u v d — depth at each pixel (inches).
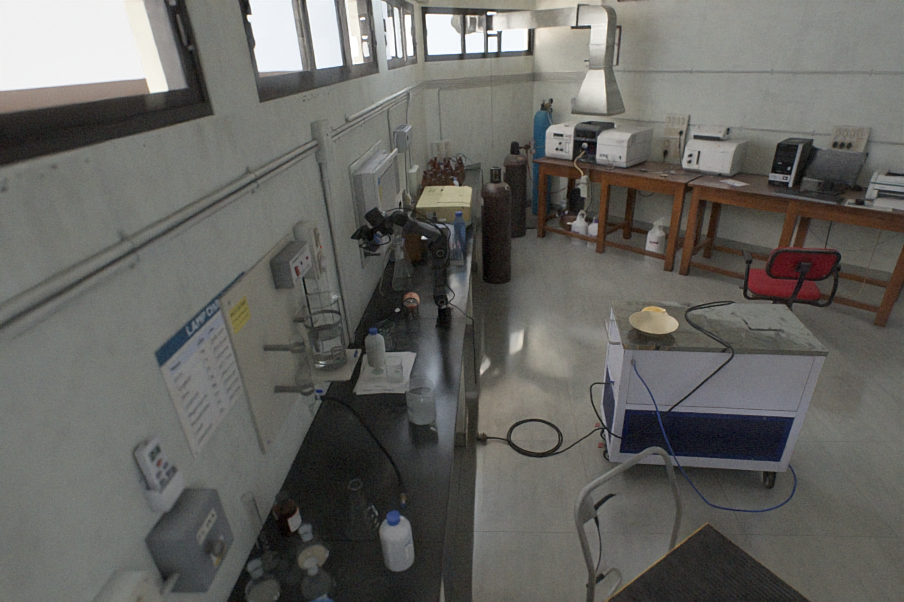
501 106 236.35
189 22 46.06
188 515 41.05
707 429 93.86
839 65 166.23
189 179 45.55
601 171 195.39
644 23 202.81
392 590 51.30
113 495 36.10
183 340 44.21
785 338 87.51
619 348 93.39
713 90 194.30
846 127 168.69
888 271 176.76
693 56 194.87
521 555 87.61
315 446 70.42
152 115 40.91
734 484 99.94
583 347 146.65
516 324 159.90
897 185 144.96
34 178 30.19
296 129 70.59
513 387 130.73
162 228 40.37
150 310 40.19
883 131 164.54
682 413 92.83
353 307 98.33
